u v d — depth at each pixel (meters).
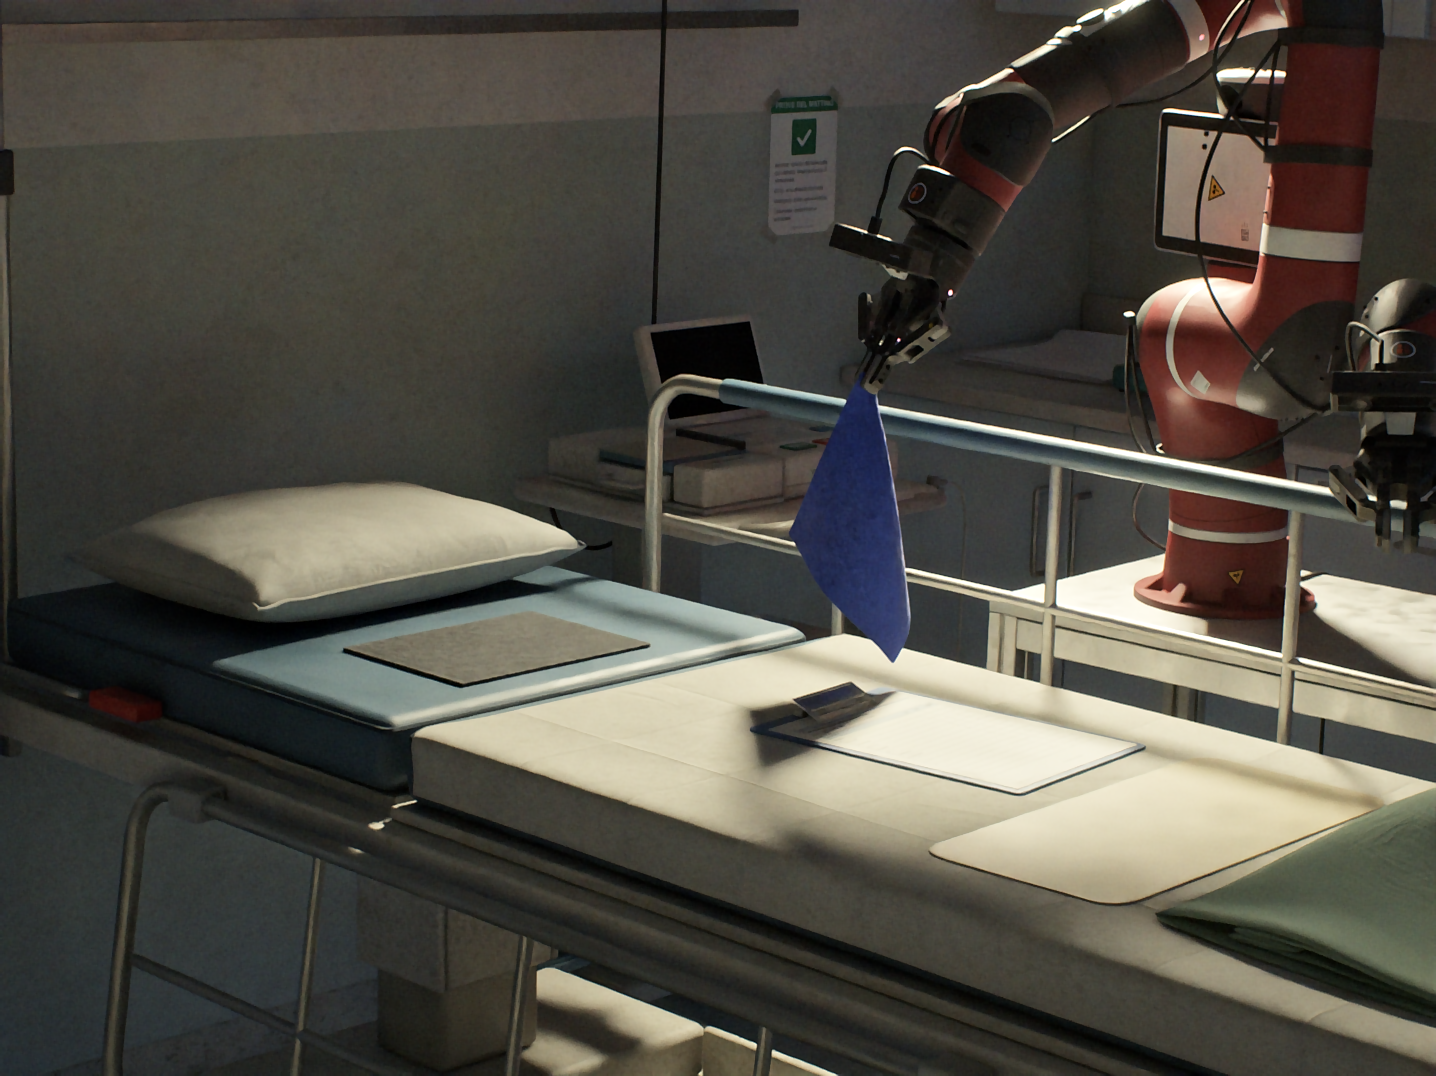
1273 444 3.574
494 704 3.207
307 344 4.192
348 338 4.240
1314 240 3.306
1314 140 3.293
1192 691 3.904
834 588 3.243
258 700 3.248
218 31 3.945
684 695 3.225
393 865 3.015
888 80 4.925
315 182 4.158
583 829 2.901
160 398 4.037
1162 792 2.917
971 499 4.820
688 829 2.795
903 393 4.858
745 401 3.633
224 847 4.231
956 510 4.844
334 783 3.189
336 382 4.238
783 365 4.860
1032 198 5.224
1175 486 3.212
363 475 4.298
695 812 2.816
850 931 2.672
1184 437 3.566
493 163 4.373
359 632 3.459
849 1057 2.596
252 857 4.269
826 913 2.689
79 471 3.967
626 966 2.779
